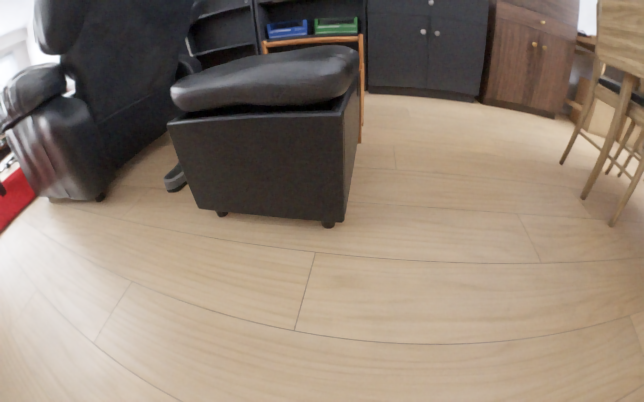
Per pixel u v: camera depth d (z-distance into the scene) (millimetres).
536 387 244
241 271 513
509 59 1211
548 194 657
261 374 337
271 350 372
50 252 535
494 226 568
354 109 647
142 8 624
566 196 639
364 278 487
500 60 1237
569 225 530
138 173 934
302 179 495
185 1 847
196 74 436
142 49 760
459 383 294
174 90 418
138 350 344
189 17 955
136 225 647
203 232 616
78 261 516
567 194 648
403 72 1466
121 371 300
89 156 617
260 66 388
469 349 338
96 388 255
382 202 678
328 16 1610
